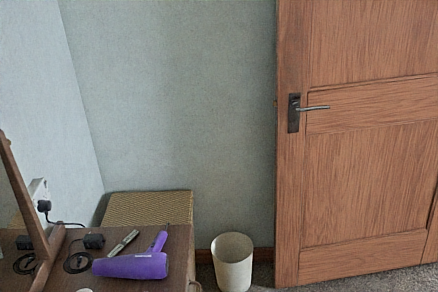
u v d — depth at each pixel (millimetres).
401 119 1706
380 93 1629
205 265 2275
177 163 1973
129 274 1261
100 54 1704
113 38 1670
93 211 1901
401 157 1822
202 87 1774
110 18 1630
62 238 1438
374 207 1946
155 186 2043
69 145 1662
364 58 1556
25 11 1354
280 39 1455
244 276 2047
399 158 1823
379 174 1851
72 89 1714
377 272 2178
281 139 1662
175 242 1421
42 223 1413
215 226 2170
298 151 1704
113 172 2003
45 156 1453
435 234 2089
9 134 1231
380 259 2118
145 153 1946
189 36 1663
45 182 1346
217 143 1914
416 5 1485
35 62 1408
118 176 2014
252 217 2137
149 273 1255
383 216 1985
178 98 1801
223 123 1861
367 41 1524
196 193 2062
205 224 2164
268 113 1833
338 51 1525
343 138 1723
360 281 2137
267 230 2181
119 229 1487
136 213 1857
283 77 1529
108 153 1948
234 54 1699
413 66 1606
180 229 1471
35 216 1225
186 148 1930
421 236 2080
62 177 1585
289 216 1874
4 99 1212
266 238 2210
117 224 1805
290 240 1950
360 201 1913
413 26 1523
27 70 1352
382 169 1839
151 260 1261
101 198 2015
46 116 1473
